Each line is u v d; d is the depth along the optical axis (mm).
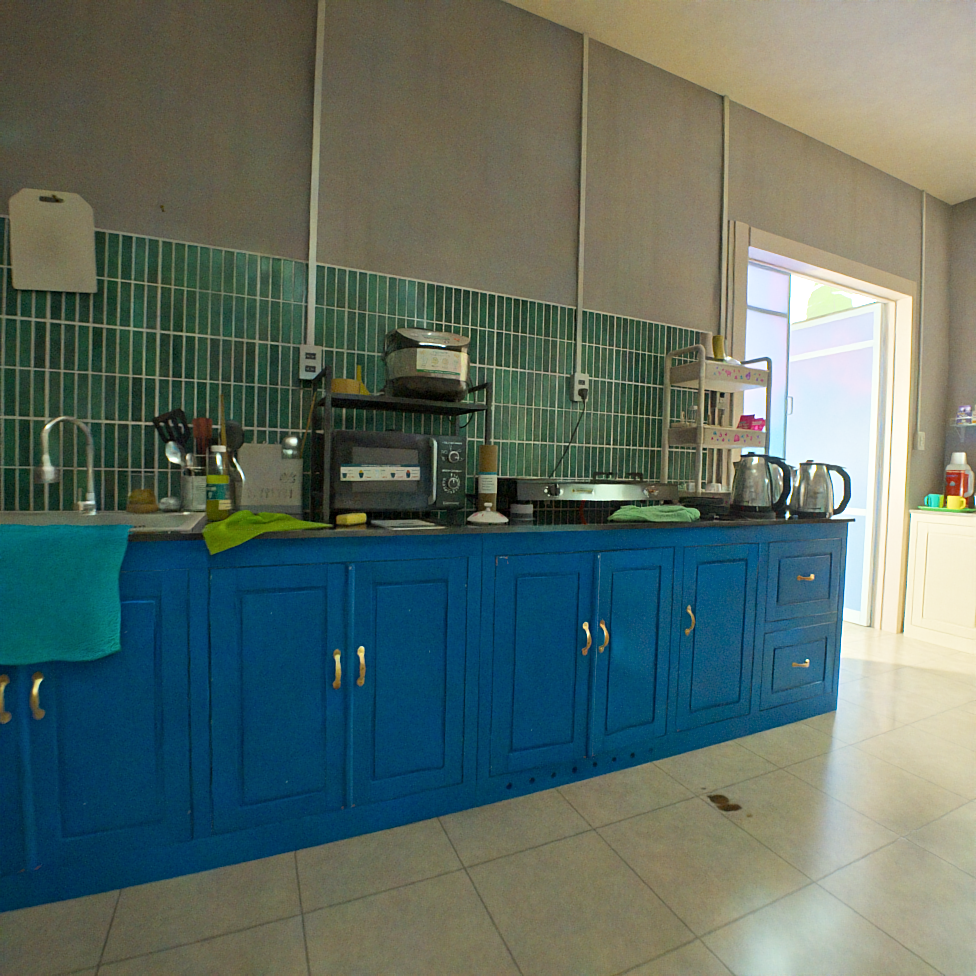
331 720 1391
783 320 3032
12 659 1080
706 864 1351
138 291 1657
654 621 1824
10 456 1539
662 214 2509
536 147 2221
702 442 2289
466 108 2086
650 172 2471
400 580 1453
